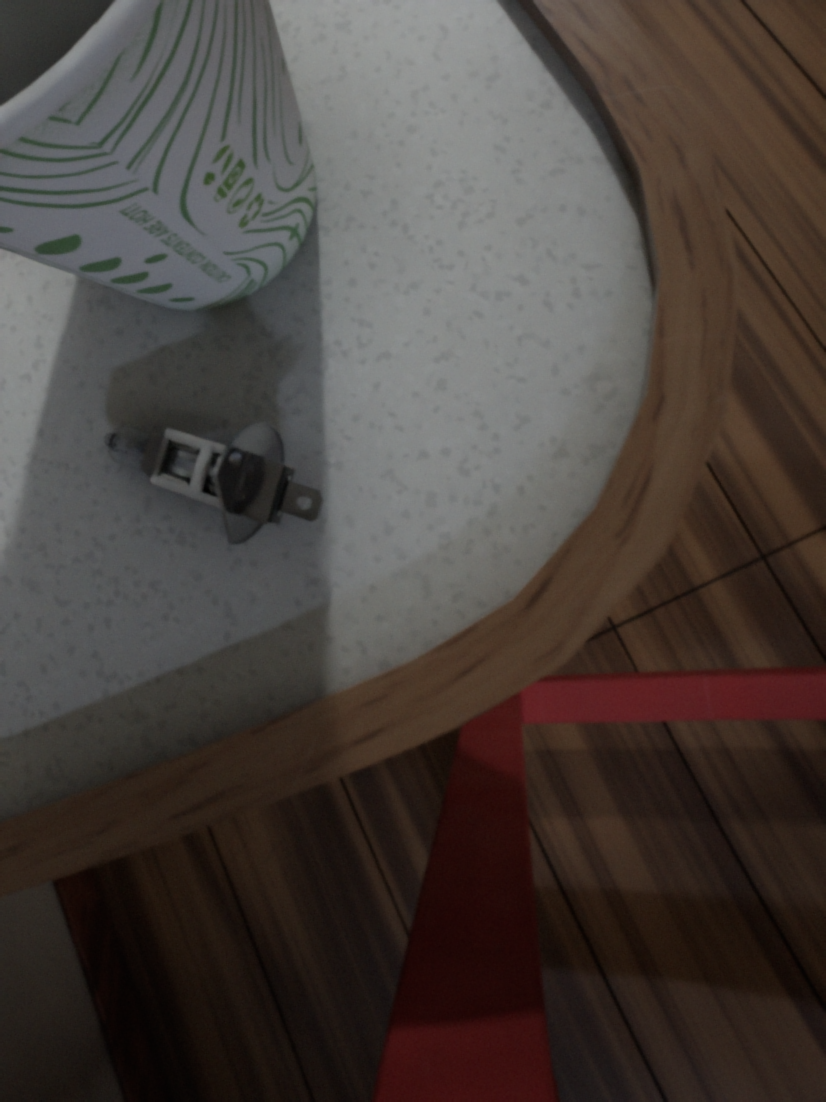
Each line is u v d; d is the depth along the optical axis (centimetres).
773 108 83.0
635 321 16.1
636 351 16.0
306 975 78.0
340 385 17.9
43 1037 70.2
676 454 14.6
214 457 17.6
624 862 71.5
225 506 16.3
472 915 24.9
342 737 15.3
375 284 18.1
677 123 15.9
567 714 64.9
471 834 32.1
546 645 14.5
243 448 16.5
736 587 74.0
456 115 18.4
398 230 18.3
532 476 16.1
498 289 17.2
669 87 16.2
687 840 70.2
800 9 84.3
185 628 17.7
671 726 73.0
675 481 14.5
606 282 16.5
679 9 88.9
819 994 64.7
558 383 16.3
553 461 16.0
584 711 64.5
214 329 19.2
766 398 77.0
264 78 12.9
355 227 18.6
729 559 74.8
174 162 11.8
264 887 81.6
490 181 17.8
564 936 71.6
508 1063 17.6
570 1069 69.0
